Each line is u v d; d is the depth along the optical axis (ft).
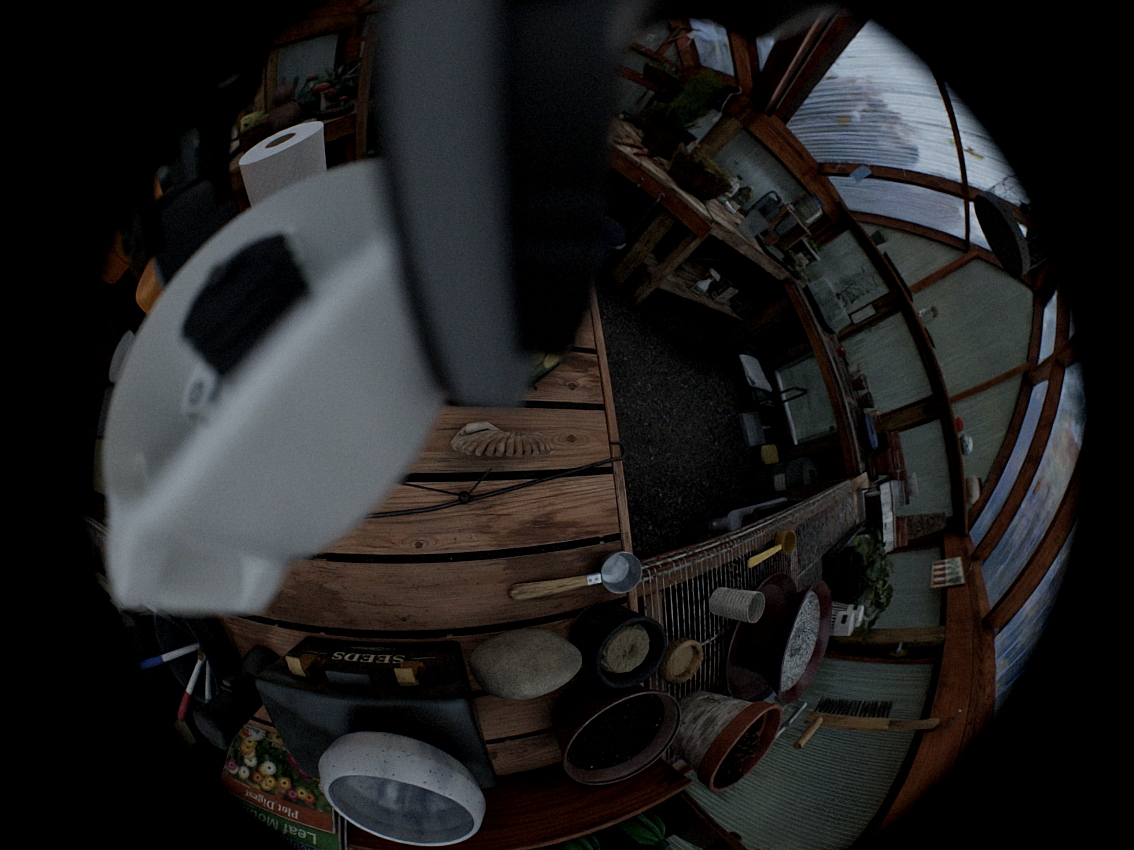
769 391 6.135
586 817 0.418
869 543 1.738
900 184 1.547
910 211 1.923
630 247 5.461
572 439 1.314
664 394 5.292
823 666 1.629
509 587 1.027
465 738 0.444
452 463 1.074
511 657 0.721
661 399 5.220
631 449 4.655
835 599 1.809
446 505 1.008
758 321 5.424
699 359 6.054
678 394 5.459
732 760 0.743
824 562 2.059
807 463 4.980
